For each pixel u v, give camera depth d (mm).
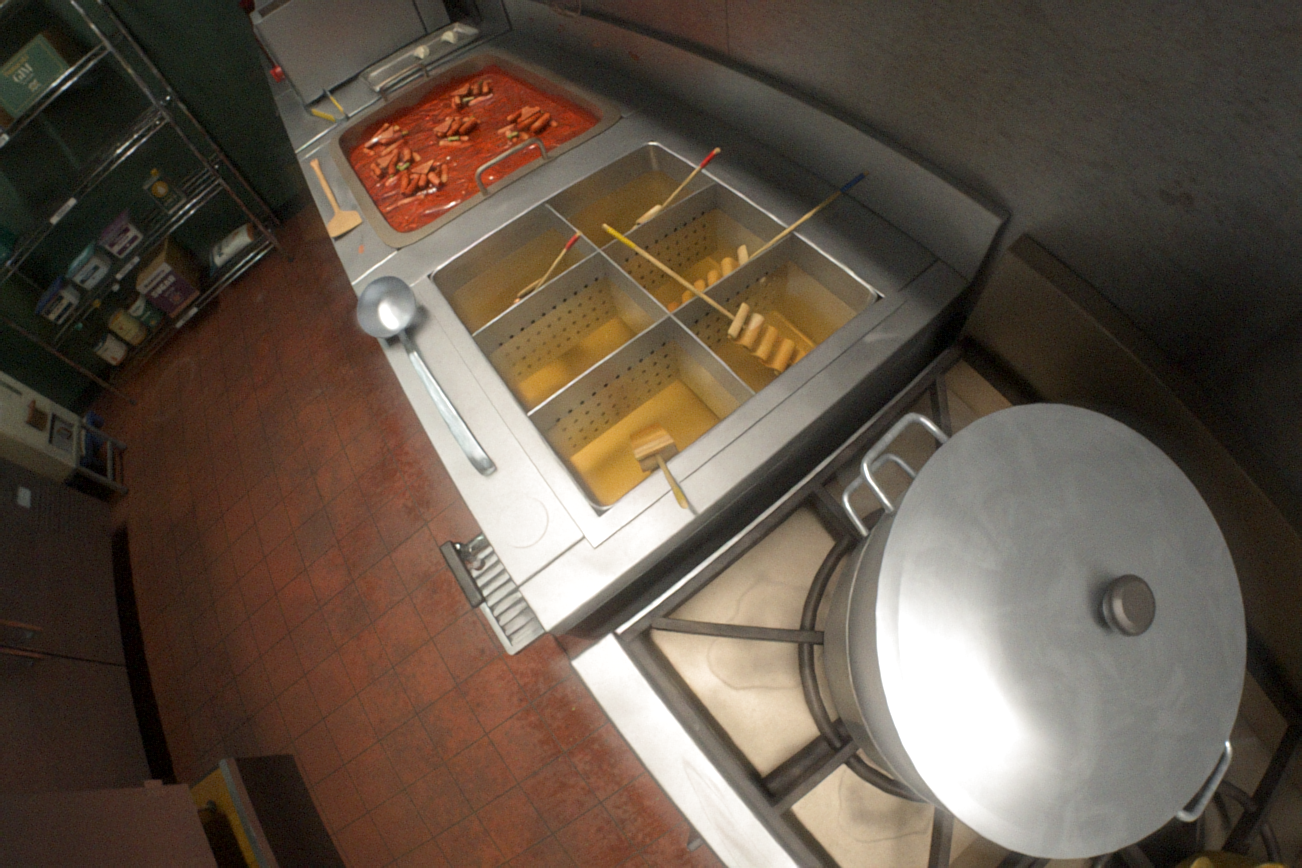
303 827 1005
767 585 574
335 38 940
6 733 677
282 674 1279
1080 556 241
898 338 509
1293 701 304
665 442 508
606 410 624
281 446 1635
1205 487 351
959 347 551
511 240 688
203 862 707
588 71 841
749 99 626
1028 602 237
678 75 705
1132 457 267
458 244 658
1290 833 302
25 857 393
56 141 1207
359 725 1197
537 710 1177
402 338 561
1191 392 343
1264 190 211
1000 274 460
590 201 723
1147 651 210
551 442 597
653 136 706
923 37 384
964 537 264
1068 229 393
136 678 1314
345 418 1638
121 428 1877
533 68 878
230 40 1479
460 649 1263
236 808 880
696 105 726
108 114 1310
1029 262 425
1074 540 245
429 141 901
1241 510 319
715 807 398
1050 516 255
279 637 1331
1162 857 311
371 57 1036
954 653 240
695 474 477
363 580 1378
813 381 501
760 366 708
